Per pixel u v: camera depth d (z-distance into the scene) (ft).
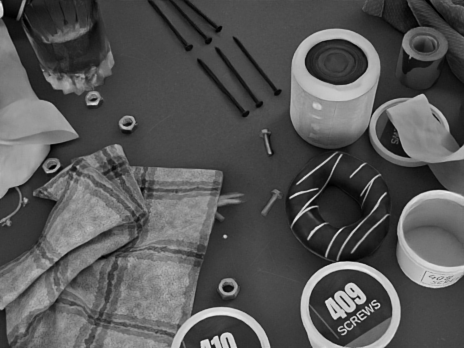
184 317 2.219
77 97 2.701
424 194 2.182
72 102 2.690
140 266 2.254
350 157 2.371
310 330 1.970
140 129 2.609
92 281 2.284
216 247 2.349
